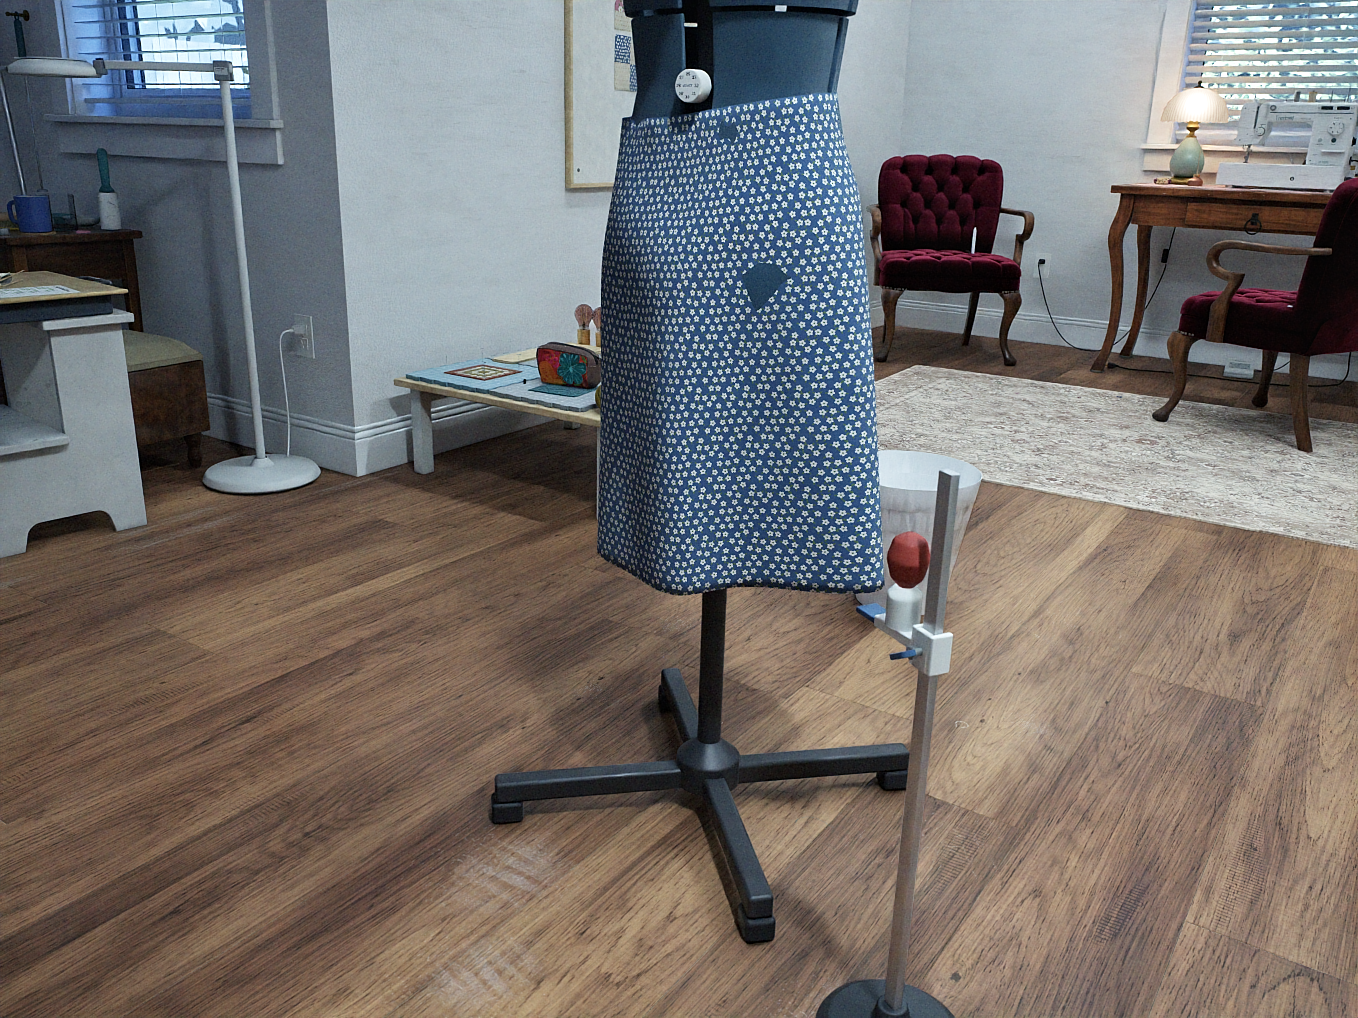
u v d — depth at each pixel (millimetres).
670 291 1276
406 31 2899
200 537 2569
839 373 1271
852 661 2046
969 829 1556
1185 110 4472
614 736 1771
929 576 1030
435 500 2866
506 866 1452
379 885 1410
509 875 1435
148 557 2444
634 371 1363
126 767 1652
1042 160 5137
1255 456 3452
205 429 3047
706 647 1518
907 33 5327
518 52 3244
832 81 1243
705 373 1294
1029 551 2618
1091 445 3528
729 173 1240
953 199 4995
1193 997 1260
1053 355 5035
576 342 3727
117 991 1228
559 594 2306
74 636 2063
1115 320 4620
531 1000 1230
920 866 1474
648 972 1276
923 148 5435
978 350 5108
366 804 1577
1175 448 3519
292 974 1259
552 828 1534
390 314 3042
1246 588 2432
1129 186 4416
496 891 1404
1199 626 2234
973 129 5278
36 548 2478
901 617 1066
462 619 2177
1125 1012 1235
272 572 2380
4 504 2398
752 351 1283
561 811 1573
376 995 1232
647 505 1376
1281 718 1882
